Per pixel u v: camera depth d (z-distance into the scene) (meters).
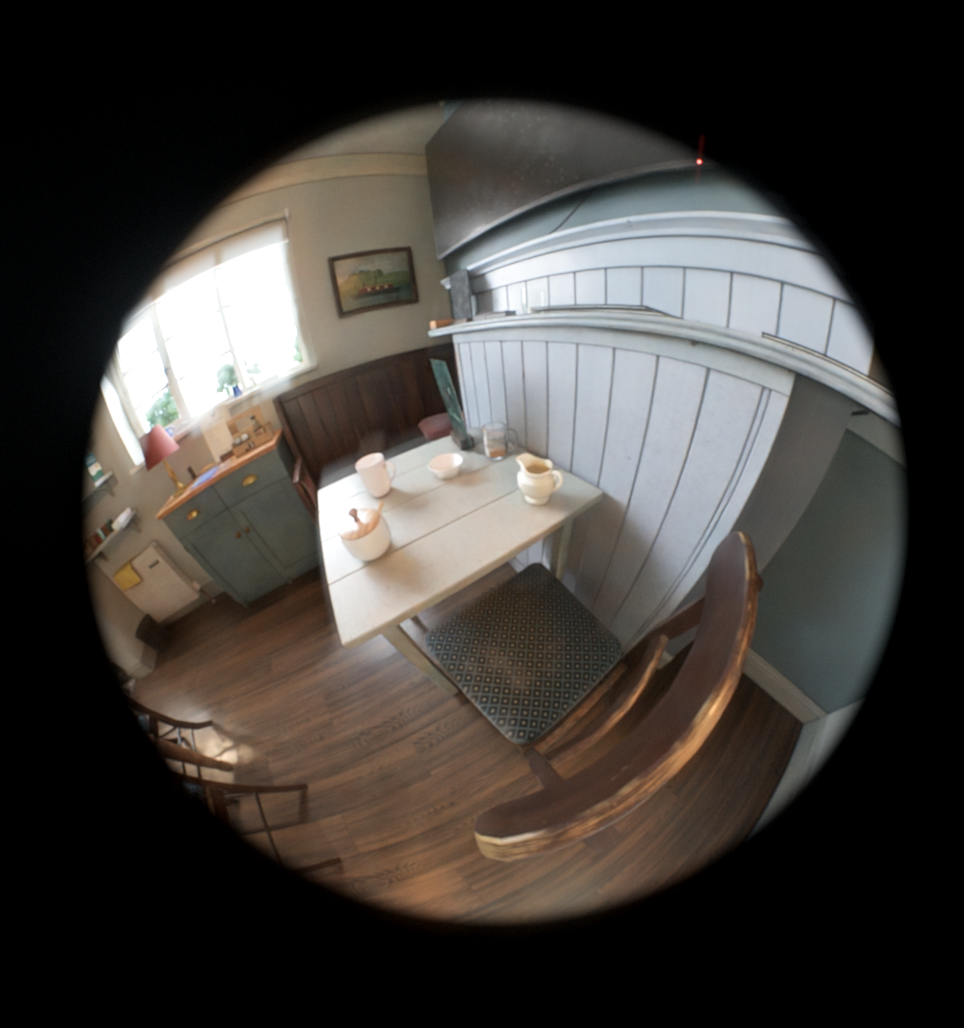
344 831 0.397
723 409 0.309
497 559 0.485
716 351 0.268
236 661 0.911
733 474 0.339
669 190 0.190
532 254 0.506
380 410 1.536
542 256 0.500
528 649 0.584
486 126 0.222
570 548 0.876
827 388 0.181
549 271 0.517
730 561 0.286
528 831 0.097
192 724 0.450
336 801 0.494
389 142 0.408
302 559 1.358
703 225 0.185
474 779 0.625
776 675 0.564
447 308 1.441
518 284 0.633
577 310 0.428
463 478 0.716
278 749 0.608
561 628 0.618
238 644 1.000
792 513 0.320
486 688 0.519
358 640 0.371
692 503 0.433
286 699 0.810
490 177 0.373
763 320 0.225
